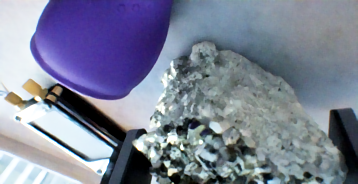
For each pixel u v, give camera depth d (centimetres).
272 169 9.4
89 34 8.6
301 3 9.7
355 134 9.4
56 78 9.8
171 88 12.0
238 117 9.6
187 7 11.2
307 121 10.5
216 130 9.1
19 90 20.8
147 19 8.7
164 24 9.4
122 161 11.4
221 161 9.4
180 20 11.8
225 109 9.6
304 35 10.6
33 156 28.0
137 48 9.1
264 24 10.8
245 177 9.9
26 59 17.4
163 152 10.9
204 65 11.5
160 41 9.7
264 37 11.2
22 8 14.0
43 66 9.8
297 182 9.4
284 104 11.0
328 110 13.2
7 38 16.3
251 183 10.1
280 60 11.8
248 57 12.2
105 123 20.0
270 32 11.0
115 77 9.6
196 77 11.1
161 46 10.1
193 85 10.7
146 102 17.2
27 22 14.7
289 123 10.1
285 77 12.5
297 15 10.1
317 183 9.3
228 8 10.7
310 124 10.2
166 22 9.5
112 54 8.9
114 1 8.2
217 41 12.0
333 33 10.2
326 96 12.6
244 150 9.1
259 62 12.2
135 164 11.6
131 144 12.0
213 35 11.8
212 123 9.1
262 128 9.6
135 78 10.3
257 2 10.2
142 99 17.0
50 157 28.4
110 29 8.5
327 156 9.1
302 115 10.6
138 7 8.3
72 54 9.0
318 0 9.5
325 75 11.8
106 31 8.5
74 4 8.5
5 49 17.2
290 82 12.6
